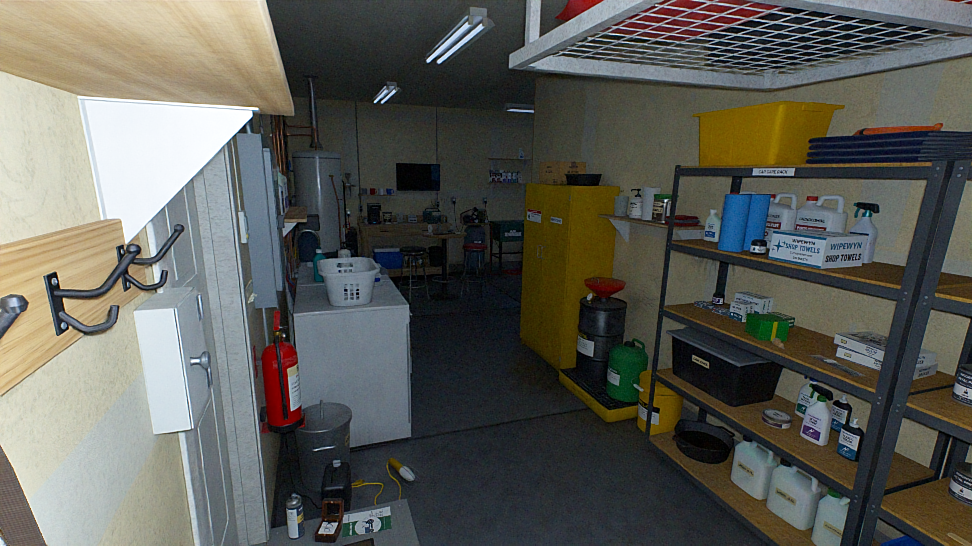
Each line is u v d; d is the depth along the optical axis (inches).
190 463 37.51
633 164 145.07
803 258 79.31
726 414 94.97
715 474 104.81
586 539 90.74
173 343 30.58
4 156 18.43
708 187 118.44
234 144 74.41
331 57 171.21
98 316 23.15
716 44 65.82
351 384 114.15
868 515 71.53
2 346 16.25
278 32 141.39
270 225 81.97
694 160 122.16
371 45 153.38
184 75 18.09
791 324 96.53
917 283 64.13
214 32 12.15
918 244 63.33
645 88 137.92
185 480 37.38
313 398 111.79
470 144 310.25
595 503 100.52
